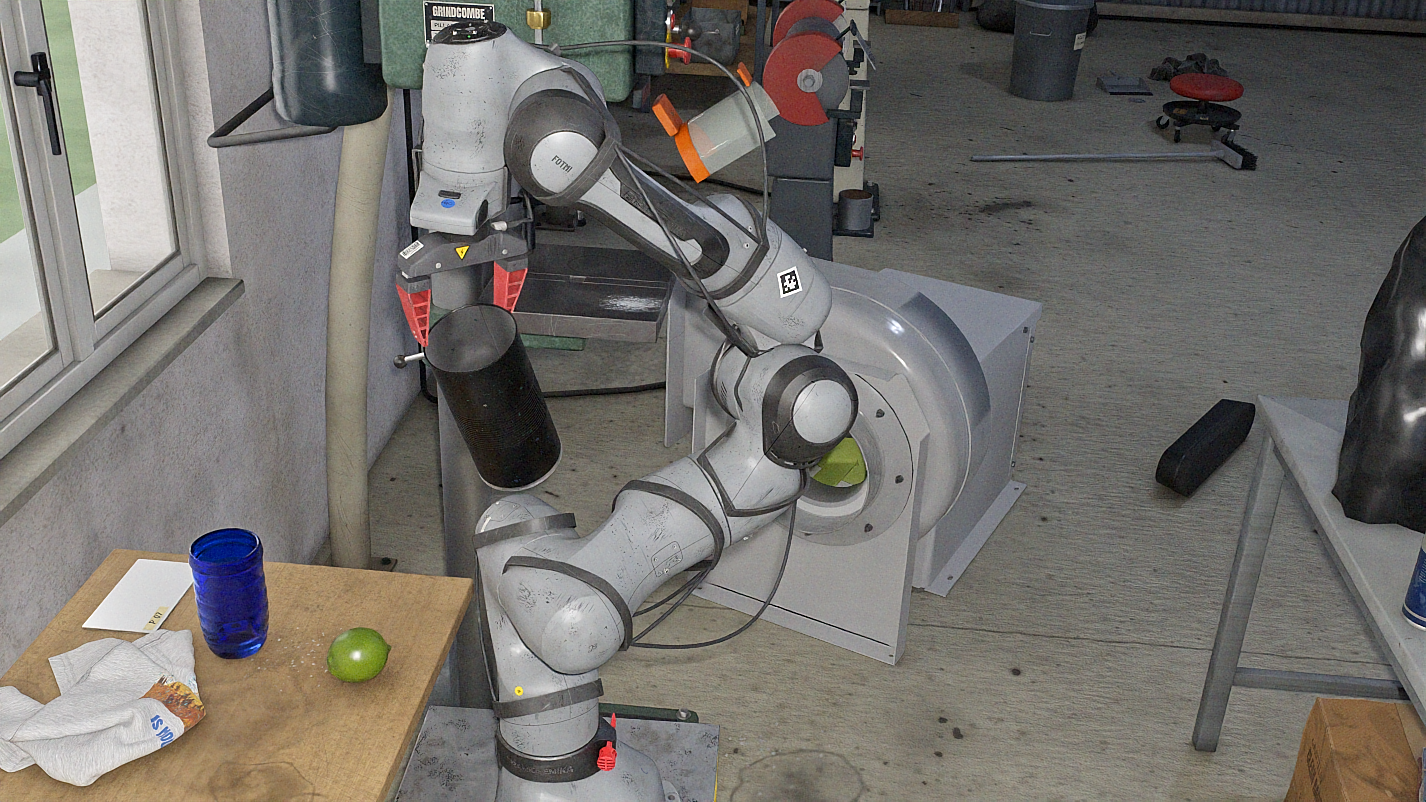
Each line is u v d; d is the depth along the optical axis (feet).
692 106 22.992
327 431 9.900
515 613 4.704
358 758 4.956
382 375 12.156
